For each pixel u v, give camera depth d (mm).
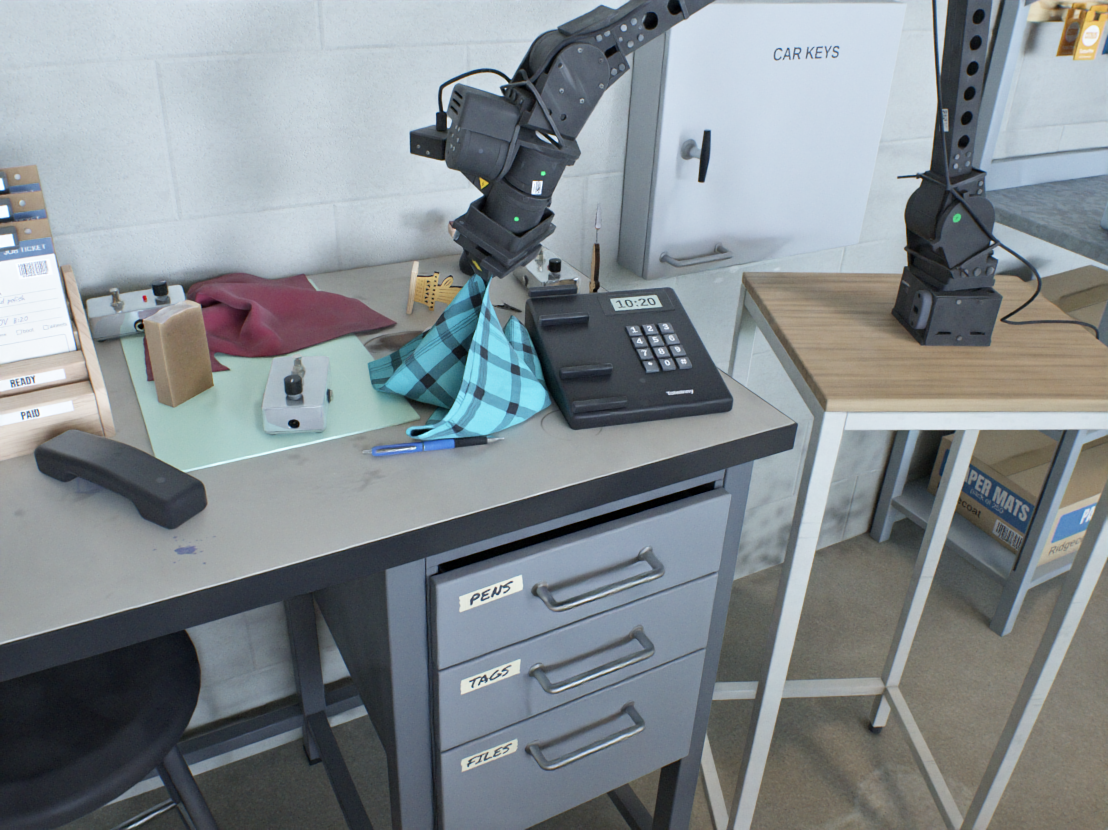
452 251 1413
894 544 2326
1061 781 1709
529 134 865
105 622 707
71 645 702
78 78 1068
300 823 1574
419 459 913
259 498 846
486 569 900
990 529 2136
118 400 986
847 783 1694
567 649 1014
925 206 1065
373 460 908
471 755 1018
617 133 1459
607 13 830
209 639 1525
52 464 840
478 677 963
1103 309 1862
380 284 1291
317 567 782
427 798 1044
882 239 1880
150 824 1553
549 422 986
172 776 988
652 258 1488
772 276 1300
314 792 1629
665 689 1144
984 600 2154
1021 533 2059
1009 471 2088
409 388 983
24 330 909
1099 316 1828
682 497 1073
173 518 792
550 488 880
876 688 1734
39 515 809
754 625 2049
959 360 1092
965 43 964
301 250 1297
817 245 1659
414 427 906
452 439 930
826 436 1017
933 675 1939
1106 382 1060
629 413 981
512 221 906
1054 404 1020
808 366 1060
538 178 875
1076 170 2044
